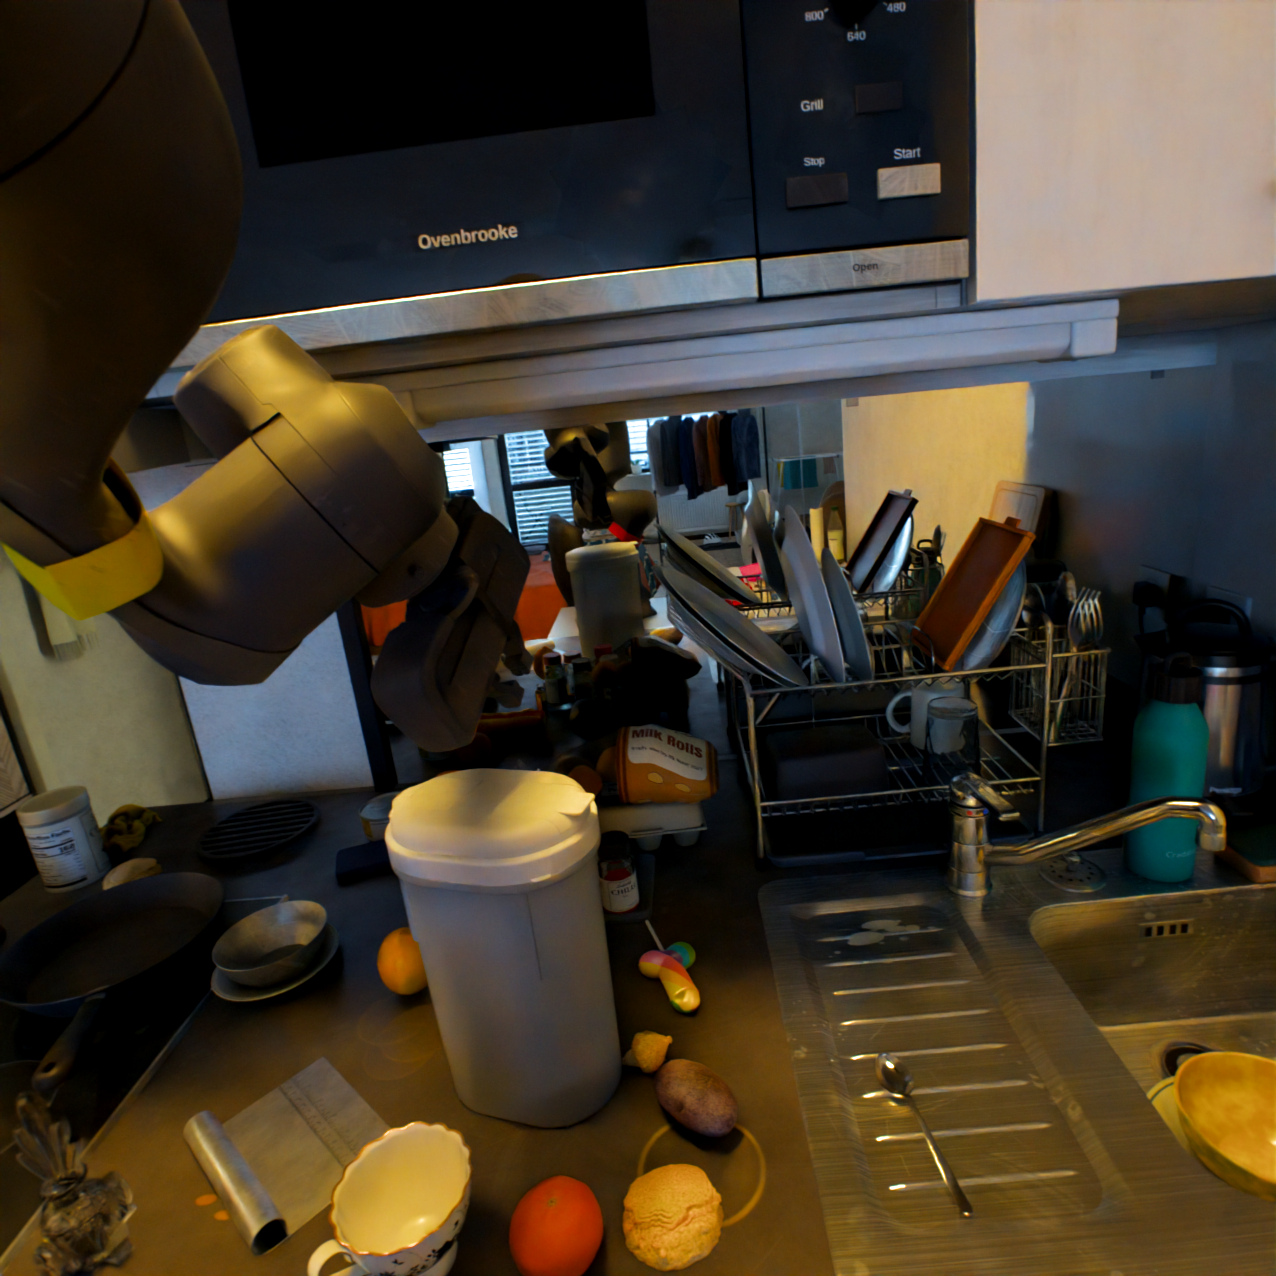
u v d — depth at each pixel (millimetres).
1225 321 914
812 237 487
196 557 350
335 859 1066
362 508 374
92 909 942
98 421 221
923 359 560
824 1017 703
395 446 378
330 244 488
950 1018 688
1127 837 850
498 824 549
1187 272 489
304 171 476
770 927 828
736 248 484
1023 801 1026
